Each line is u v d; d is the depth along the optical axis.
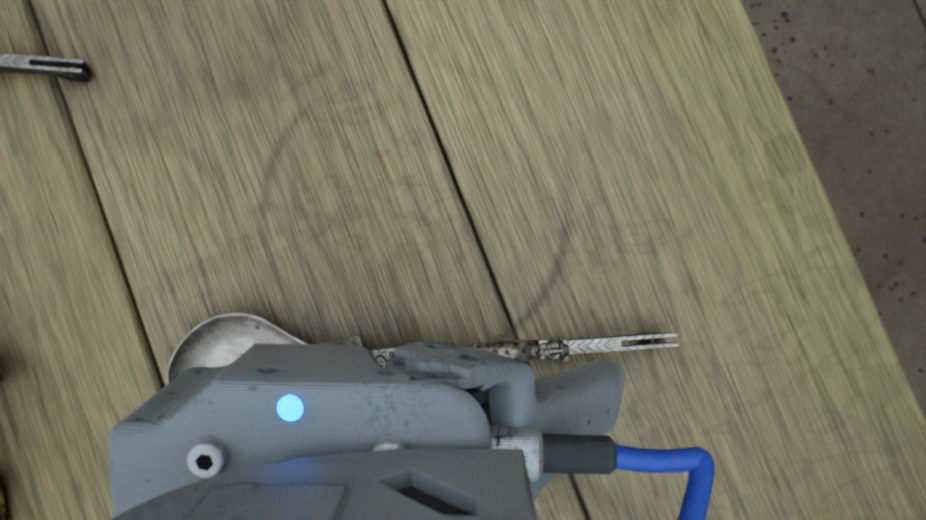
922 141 1.108
